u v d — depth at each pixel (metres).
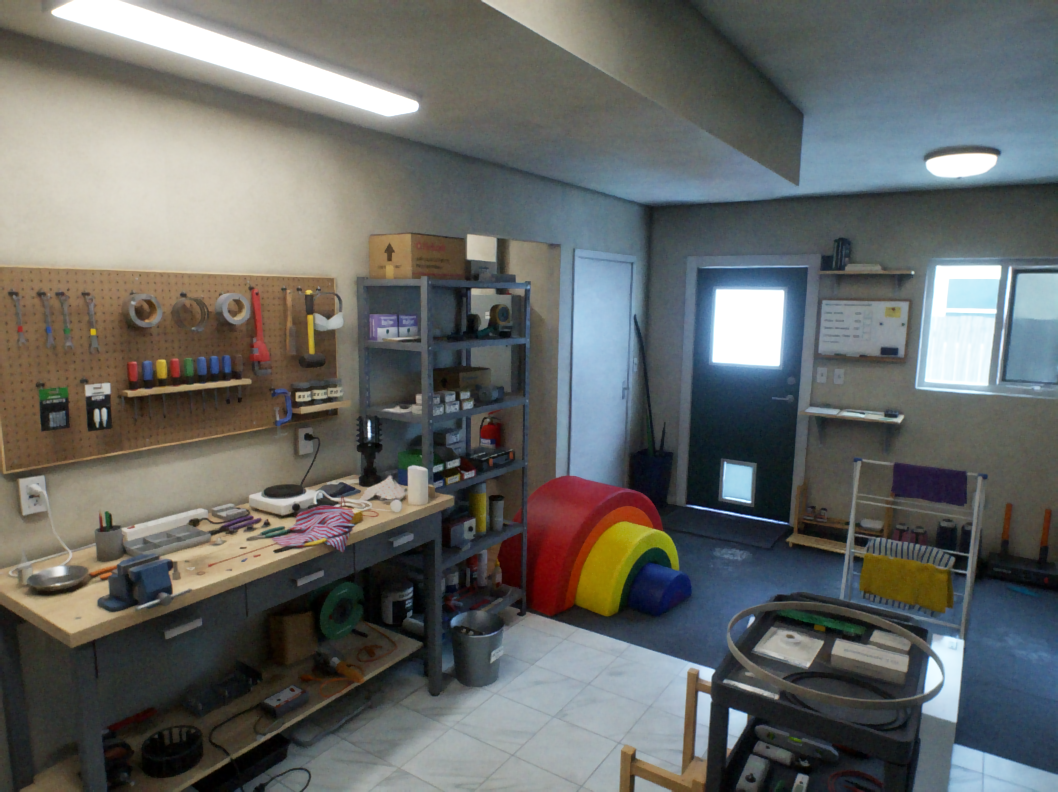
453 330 3.822
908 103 2.635
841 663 1.815
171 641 2.002
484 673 3.147
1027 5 1.741
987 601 4.121
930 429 4.852
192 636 2.056
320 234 3.015
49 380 2.170
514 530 3.717
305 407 2.871
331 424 3.168
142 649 1.932
